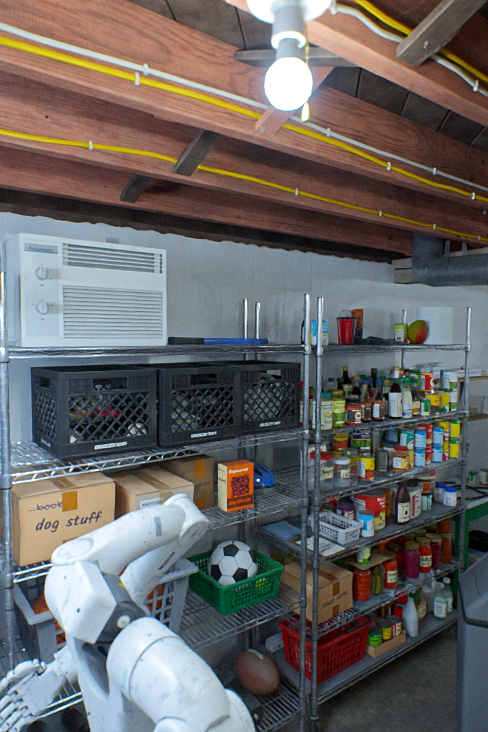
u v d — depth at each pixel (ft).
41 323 4.906
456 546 10.503
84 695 2.772
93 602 2.421
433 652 9.393
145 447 5.657
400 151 5.113
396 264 10.530
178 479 6.130
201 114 3.725
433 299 11.470
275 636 8.636
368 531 8.029
